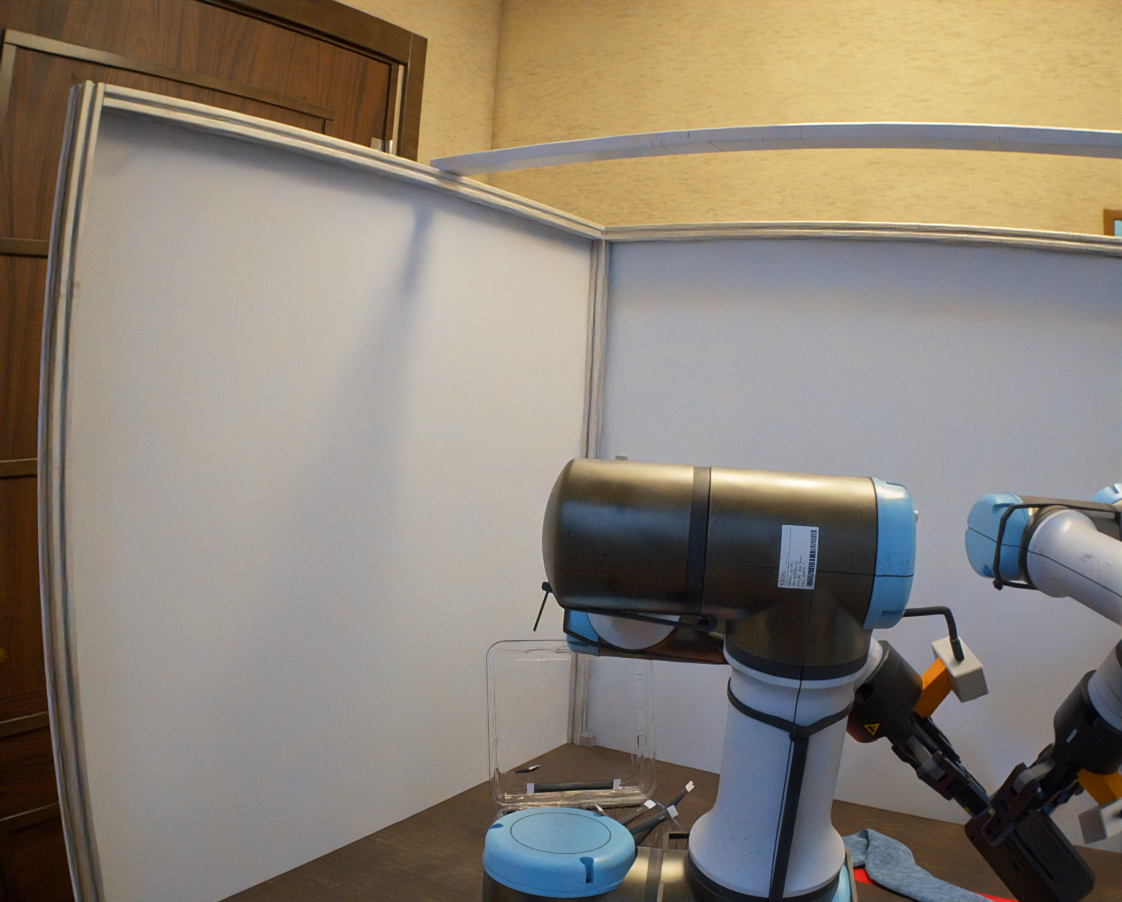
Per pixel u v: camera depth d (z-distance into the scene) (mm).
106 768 777
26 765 1226
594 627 650
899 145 775
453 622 1182
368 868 1012
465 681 1219
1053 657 1084
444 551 1149
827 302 1183
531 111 1838
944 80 1398
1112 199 1285
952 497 1132
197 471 828
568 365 1321
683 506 450
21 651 1206
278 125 805
